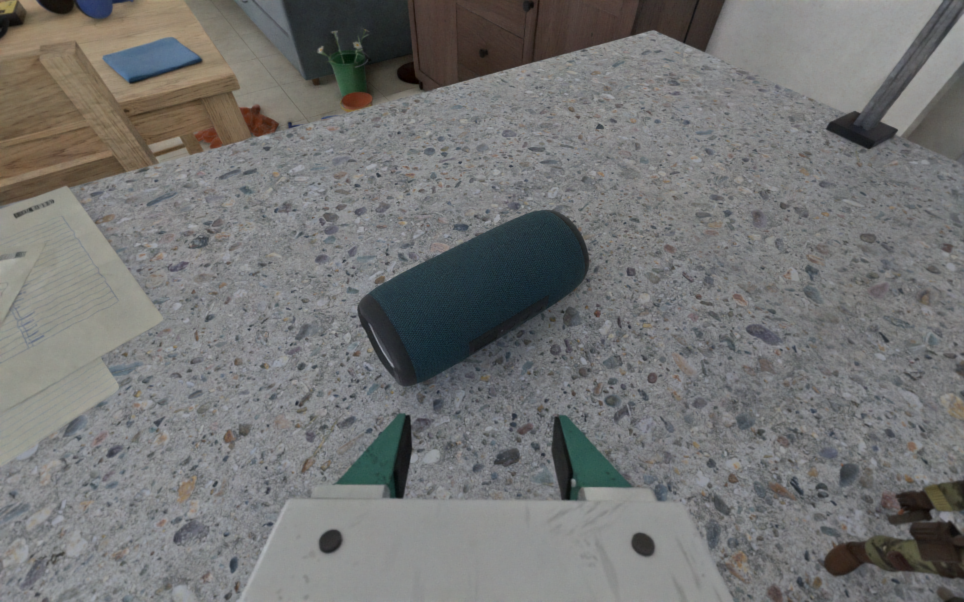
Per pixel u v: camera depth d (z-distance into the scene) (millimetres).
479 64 1831
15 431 312
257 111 2212
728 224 462
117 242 440
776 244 442
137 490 287
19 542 267
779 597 251
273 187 500
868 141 553
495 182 508
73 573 257
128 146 567
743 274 415
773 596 251
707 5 1283
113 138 552
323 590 105
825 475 295
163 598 249
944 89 1047
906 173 524
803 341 366
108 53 946
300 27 2222
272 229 454
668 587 107
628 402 329
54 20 1074
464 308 296
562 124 595
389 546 116
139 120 872
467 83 674
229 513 278
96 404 325
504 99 641
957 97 1739
